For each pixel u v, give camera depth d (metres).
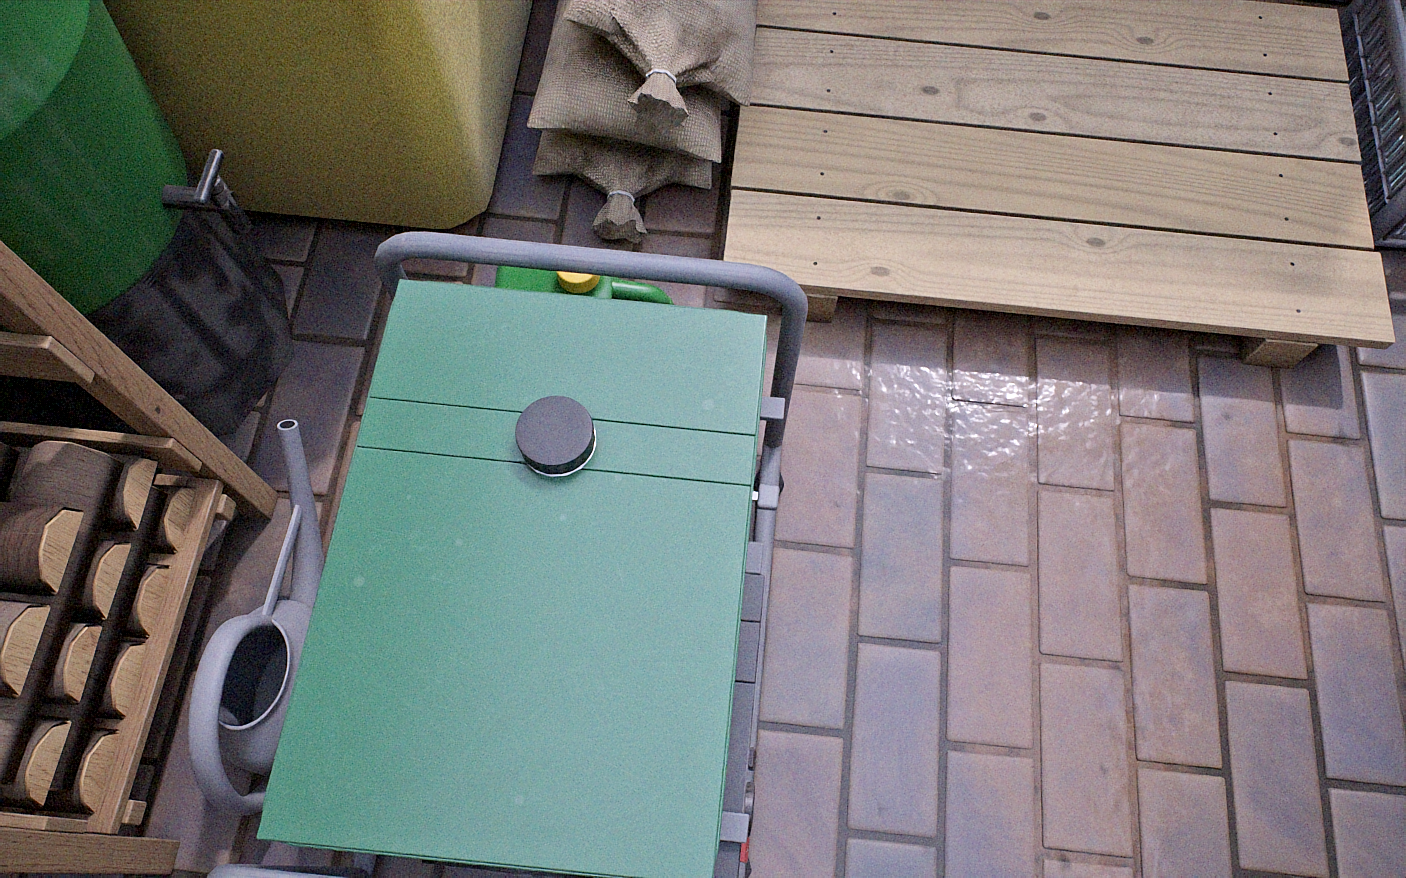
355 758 0.821
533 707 0.840
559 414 0.913
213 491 1.184
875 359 1.440
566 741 0.831
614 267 0.978
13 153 0.872
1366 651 1.301
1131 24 1.565
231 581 1.296
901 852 1.197
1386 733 1.263
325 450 1.366
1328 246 1.430
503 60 1.447
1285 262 1.409
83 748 1.031
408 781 0.816
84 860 0.998
